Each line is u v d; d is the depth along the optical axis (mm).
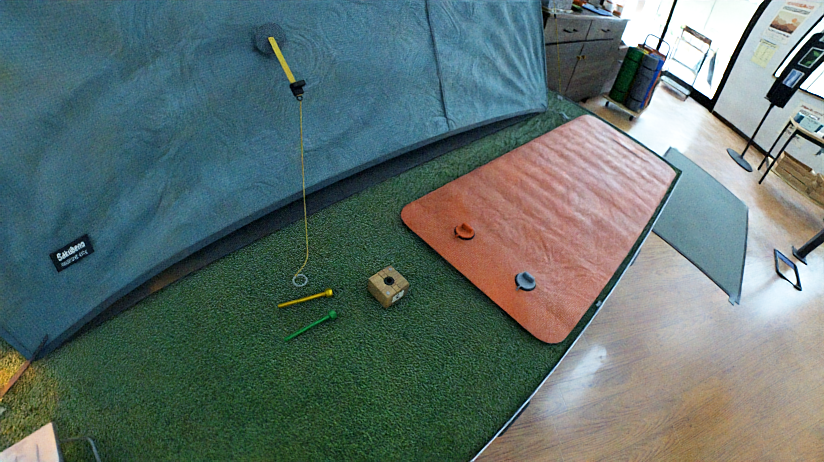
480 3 1119
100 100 496
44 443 343
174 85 598
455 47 1086
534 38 1345
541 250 914
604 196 1133
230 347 629
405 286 742
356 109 904
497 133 1332
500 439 985
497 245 900
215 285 714
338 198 942
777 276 1747
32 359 453
